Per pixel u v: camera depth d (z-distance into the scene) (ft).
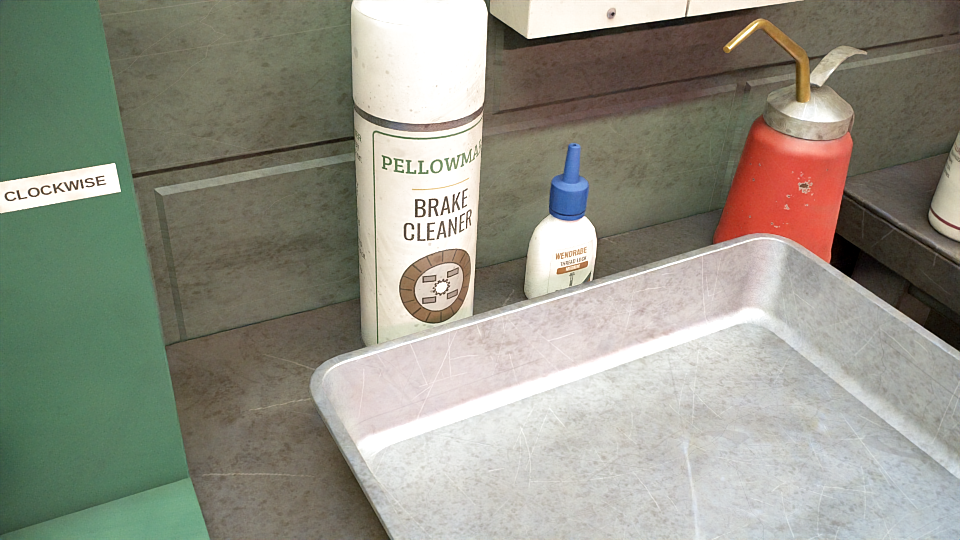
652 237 2.099
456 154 1.451
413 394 1.528
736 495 1.452
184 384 1.624
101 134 1.069
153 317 1.231
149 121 1.495
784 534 1.391
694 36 1.923
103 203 1.115
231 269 1.712
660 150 2.054
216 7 1.446
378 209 1.505
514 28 1.595
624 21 1.637
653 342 1.751
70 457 1.292
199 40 1.461
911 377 1.586
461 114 1.416
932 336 1.560
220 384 1.628
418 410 1.544
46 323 1.165
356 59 1.398
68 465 1.297
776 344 1.777
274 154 1.636
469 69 1.386
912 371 1.583
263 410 1.578
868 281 2.501
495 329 1.566
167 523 1.337
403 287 1.573
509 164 1.879
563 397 1.626
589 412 1.597
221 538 1.351
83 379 1.234
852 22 2.116
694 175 2.149
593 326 1.672
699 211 2.225
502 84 1.768
